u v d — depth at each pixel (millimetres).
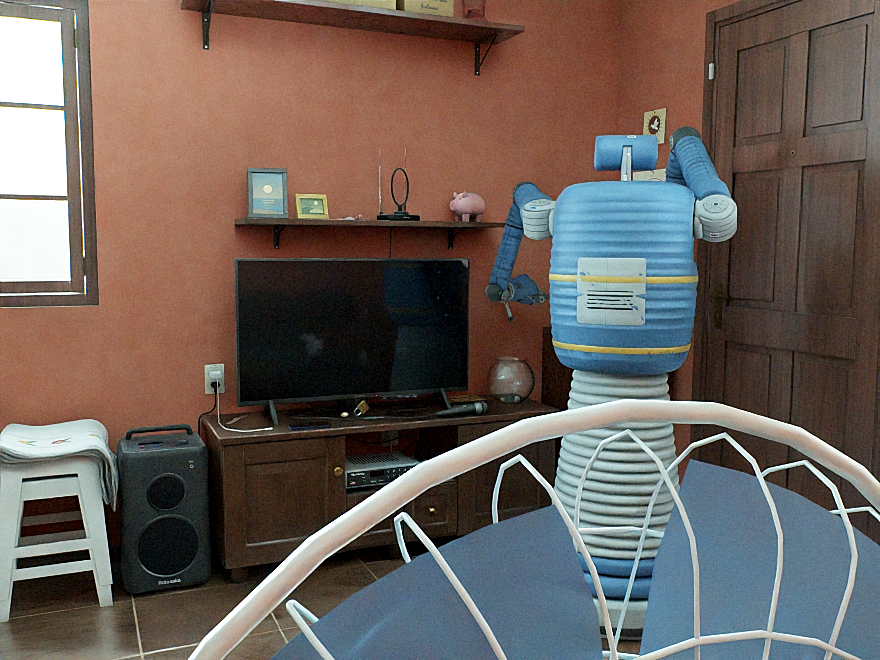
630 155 2737
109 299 3132
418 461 3466
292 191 3366
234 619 251
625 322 2580
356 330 3317
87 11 3036
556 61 3785
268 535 3026
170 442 3021
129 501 2876
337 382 3307
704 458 3471
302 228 3396
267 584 256
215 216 3255
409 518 271
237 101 3247
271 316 3177
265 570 3168
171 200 3185
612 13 3877
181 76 3156
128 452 2879
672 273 2569
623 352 2601
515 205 3317
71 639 2609
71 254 3092
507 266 3373
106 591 2848
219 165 3243
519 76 3719
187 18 3145
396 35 3475
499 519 3401
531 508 3457
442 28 3382
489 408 3461
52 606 2844
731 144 3266
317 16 3215
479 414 3337
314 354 3258
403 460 3318
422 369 3447
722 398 3361
